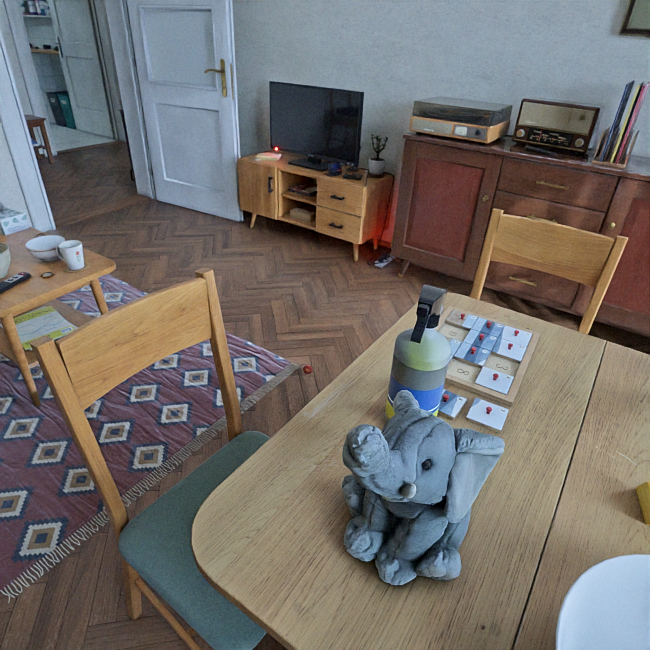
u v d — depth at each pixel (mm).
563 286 2330
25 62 4625
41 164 4833
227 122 3250
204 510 639
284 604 538
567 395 875
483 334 995
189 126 3451
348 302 2640
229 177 3467
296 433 767
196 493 993
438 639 512
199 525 619
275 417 1845
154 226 3490
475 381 879
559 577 576
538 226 1350
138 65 3408
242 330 2356
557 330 1069
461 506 502
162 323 929
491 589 561
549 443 769
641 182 1958
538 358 973
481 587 563
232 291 2693
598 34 2161
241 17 3211
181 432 1748
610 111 2263
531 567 586
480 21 2413
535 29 2292
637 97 1993
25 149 3043
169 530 917
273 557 586
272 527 621
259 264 3009
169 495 990
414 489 456
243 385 1991
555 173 2132
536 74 2373
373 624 523
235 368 2086
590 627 499
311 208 3461
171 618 1011
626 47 2123
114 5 3306
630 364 967
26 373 1749
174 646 1149
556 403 854
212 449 1693
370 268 3053
